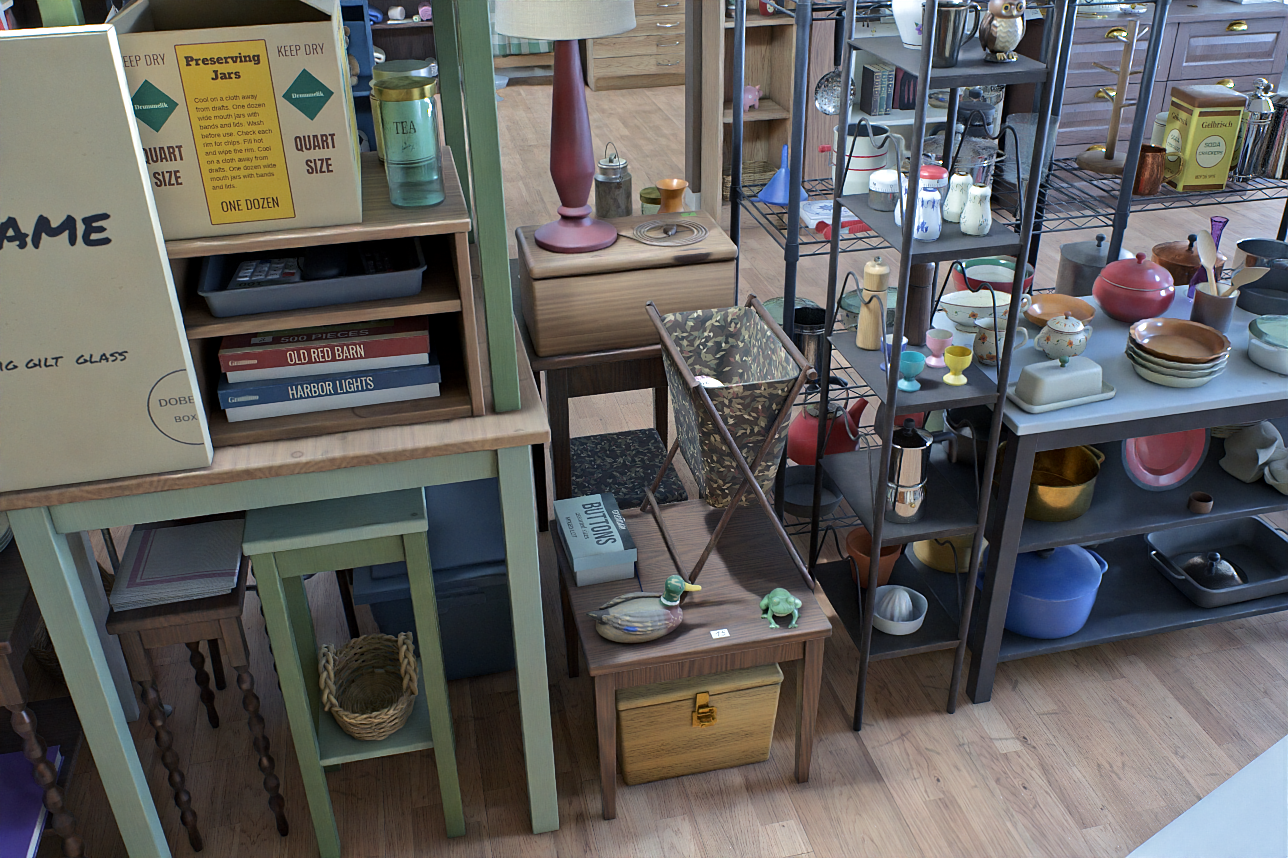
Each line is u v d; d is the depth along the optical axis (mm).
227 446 1636
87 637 1700
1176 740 2286
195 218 1488
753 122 4986
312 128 1466
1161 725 2323
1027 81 1719
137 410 1524
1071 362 2114
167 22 1688
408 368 1684
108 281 1433
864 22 4875
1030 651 2354
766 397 1893
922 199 1837
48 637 2576
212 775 2249
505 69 7609
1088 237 4805
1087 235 4826
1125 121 4884
